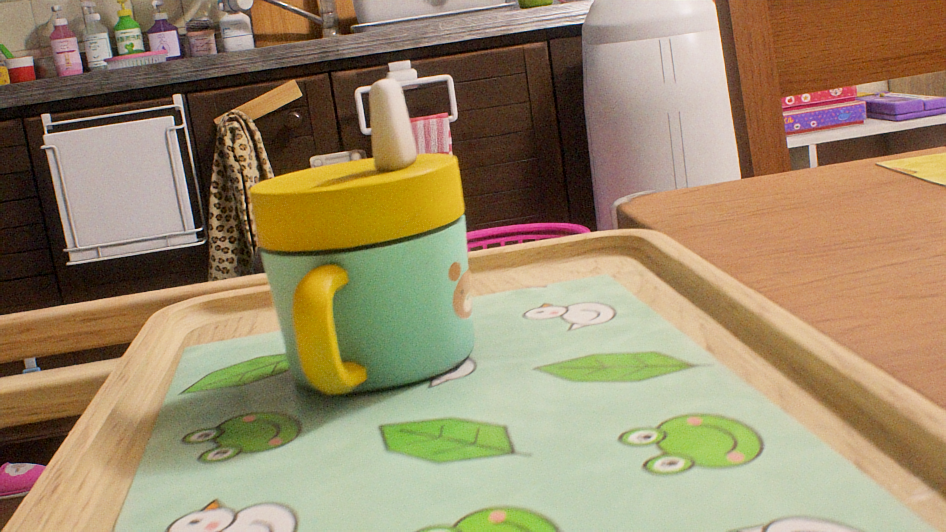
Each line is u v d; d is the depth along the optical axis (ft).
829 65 3.155
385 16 7.823
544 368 1.299
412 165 1.339
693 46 6.833
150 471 1.154
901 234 1.770
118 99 7.640
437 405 1.227
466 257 1.362
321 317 1.191
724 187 2.385
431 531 0.926
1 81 7.869
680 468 0.978
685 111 6.880
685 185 6.972
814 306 1.462
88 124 7.629
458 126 7.898
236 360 1.519
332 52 7.629
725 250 1.832
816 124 8.606
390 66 7.751
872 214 1.936
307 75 7.788
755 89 3.073
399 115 1.318
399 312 1.277
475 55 7.822
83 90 7.496
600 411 1.139
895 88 9.979
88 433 1.212
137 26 9.111
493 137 7.939
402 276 1.269
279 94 7.679
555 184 8.036
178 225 7.610
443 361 1.318
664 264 1.674
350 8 9.348
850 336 1.326
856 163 2.441
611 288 1.610
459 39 7.704
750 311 1.321
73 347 1.845
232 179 7.466
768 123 3.080
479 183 7.988
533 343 1.401
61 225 7.720
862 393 1.036
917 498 0.870
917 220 1.847
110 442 1.249
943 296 1.426
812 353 1.145
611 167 7.253
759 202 2.176
